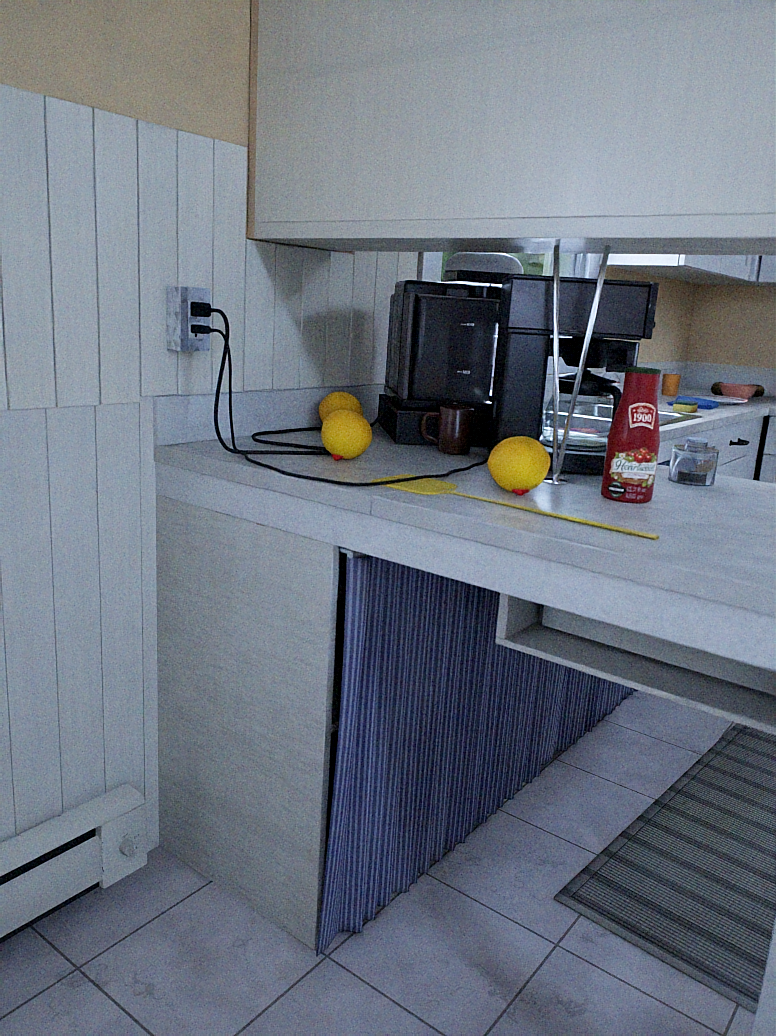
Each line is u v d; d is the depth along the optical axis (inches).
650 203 44.88
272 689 56.88
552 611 53.40
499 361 60.73
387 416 72.29
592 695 90.16
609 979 57.71
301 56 57.77
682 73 42.85
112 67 52.45
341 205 57.71
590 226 47.11
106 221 53.69
